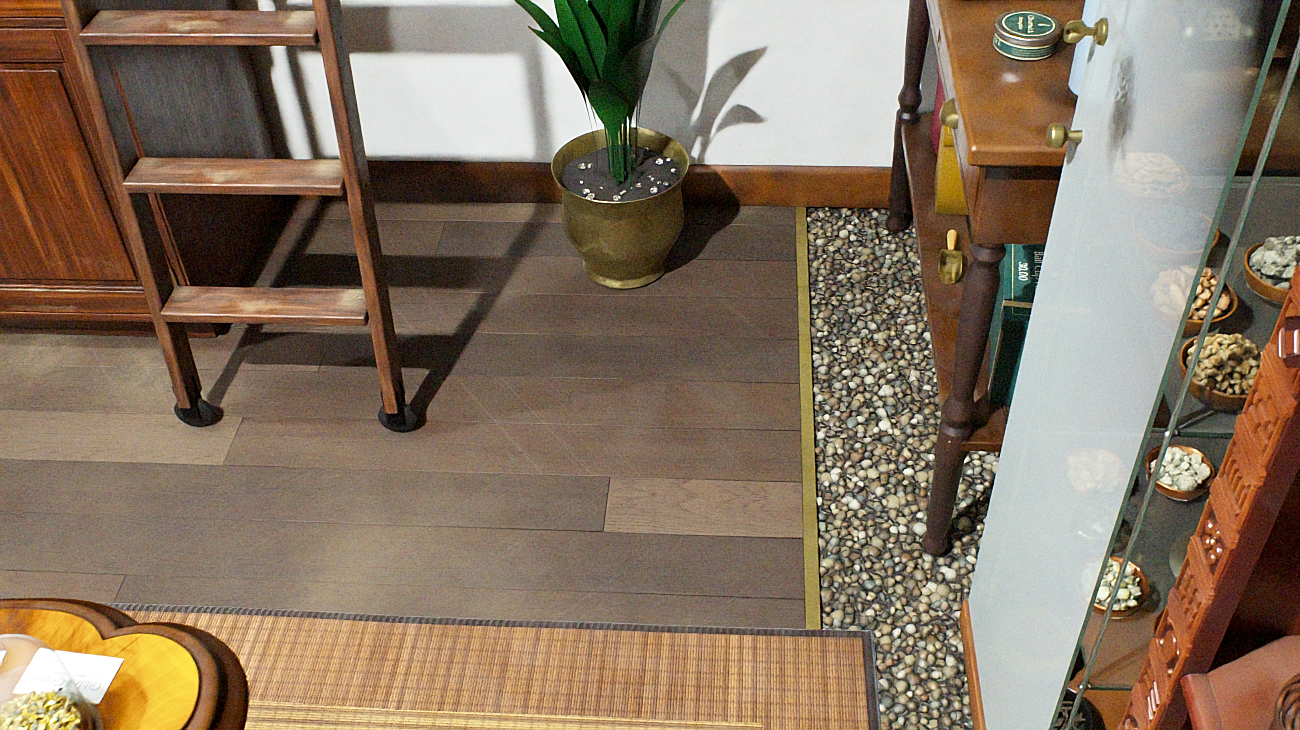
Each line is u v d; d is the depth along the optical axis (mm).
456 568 2089
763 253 2694
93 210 2289
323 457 2287
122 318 2456
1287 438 938
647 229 2487
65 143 2196
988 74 1641
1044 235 1630
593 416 2344
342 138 1961
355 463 2274
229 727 1018
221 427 2353
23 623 1075
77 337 2559
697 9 2530
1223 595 1062
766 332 2504
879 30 2533
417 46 2628
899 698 1887
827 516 2159
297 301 2172
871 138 2700
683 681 1908
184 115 2345
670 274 2651
